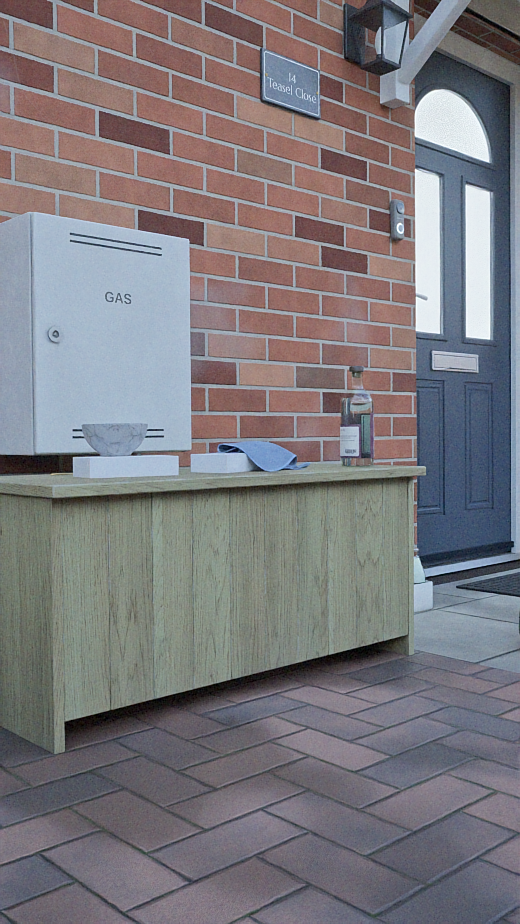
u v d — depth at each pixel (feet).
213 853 3.744
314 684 6.258
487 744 5.023
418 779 4.525
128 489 5.113
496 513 12.204
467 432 11.725
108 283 6.408
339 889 3.439
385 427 9.636
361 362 9.359
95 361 6.342
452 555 11.403
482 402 11.938
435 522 11.270
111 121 7.247
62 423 6.169
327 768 4.685
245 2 8.210
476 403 11.843
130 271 6.535
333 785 4.458
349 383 9.236
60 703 4.941
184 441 6.889
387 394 9.653
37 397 6.040
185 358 6.887
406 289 9.854
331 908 3.301
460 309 11.583
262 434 8.415
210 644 5.673
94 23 7.128
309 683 6.284
